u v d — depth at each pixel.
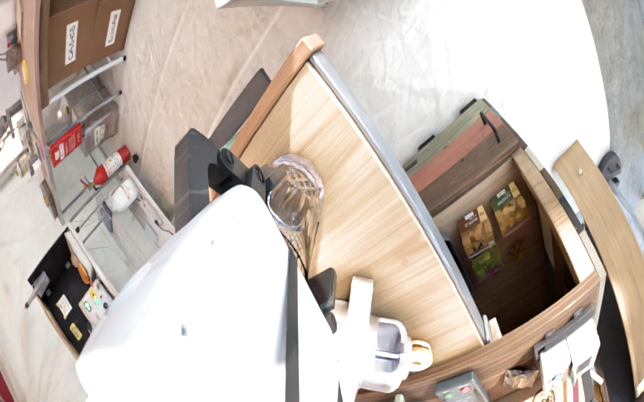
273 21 0.845
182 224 0.087
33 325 0.755
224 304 0.063
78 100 1.087
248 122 0.242
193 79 1.069
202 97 1.106
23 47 0.397
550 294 0.544
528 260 0.552
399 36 0.748
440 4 0.640
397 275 0.285
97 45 0.837
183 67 1.049
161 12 0.922
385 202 0.243
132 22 0.982
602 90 0.418
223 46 0.949
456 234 0.603
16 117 0.724
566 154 0.639
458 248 0.621
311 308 0.115
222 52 0.964
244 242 0.085
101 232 1.461
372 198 0.245
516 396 0.306
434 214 0.608
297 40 0.864
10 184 0.808
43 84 0.533
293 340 0.078
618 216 0.326
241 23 0.881
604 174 0.521
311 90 0.211
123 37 1.012
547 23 0.477
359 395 0.443
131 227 1.672
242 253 0.081
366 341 0.266
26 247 0.874
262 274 0.086
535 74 0.594
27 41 0.366
